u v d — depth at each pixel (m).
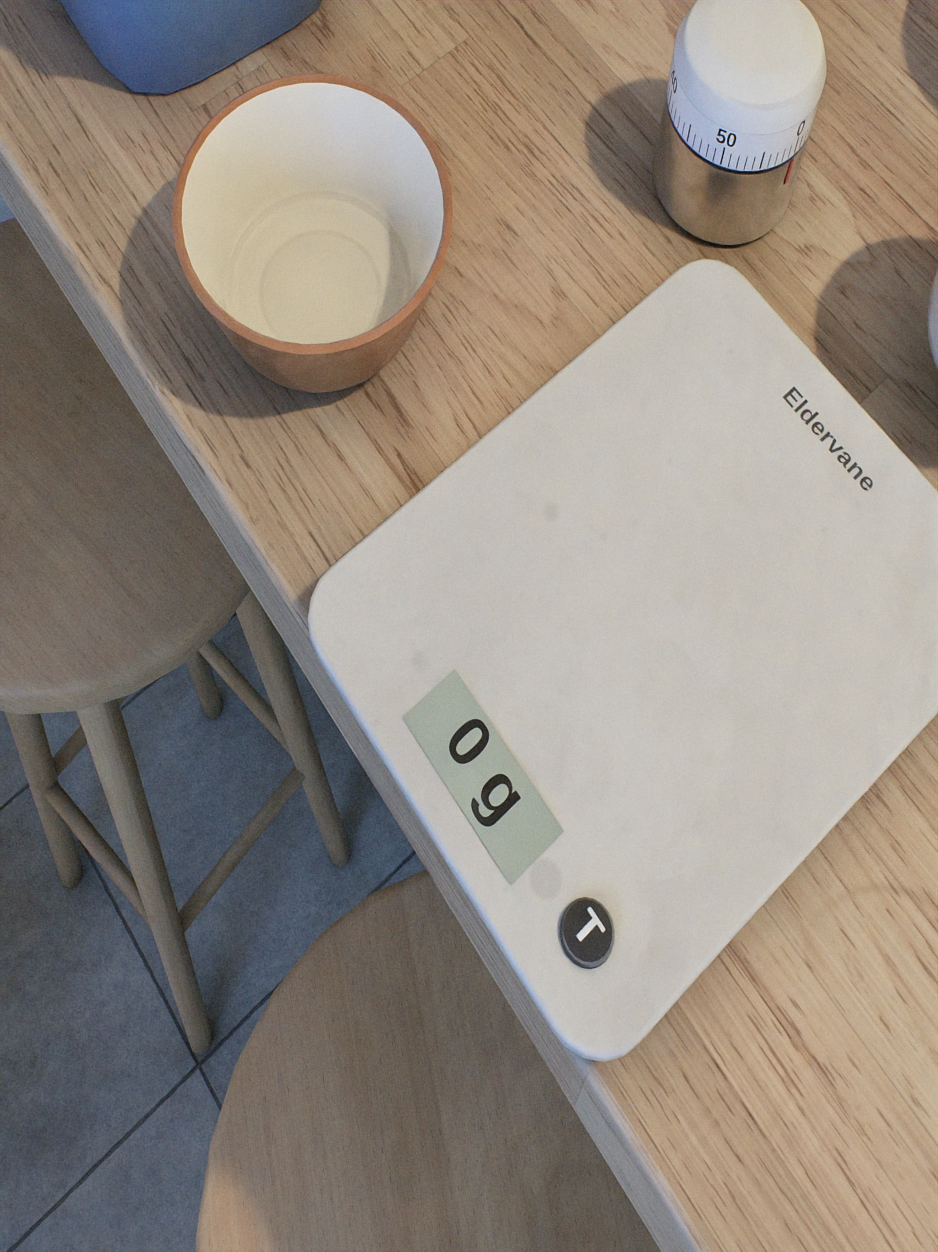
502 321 0.510
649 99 0.560
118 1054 1.293
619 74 0.566
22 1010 1.309
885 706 0.427
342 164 0.512
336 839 1.323
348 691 0.424
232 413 0.489
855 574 0.447
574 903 0.394
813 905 0.418
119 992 1.318
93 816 1.392
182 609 0.764
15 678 0.743
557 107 0.557
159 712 1.442
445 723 0.419
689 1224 0.379
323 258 0.510
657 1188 0.384
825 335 0.511
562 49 0.571
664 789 0.413
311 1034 0.667
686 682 0.428
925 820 0.431
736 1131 0.389
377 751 0.419
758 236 0.525
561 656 0.431
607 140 0.550
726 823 0.409
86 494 0.794
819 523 0.455
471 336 0.507
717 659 0.432
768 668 0.431
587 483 0.459
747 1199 0.382
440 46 0.569
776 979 0.408
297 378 0.467
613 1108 0.391
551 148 0.547
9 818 1.389
